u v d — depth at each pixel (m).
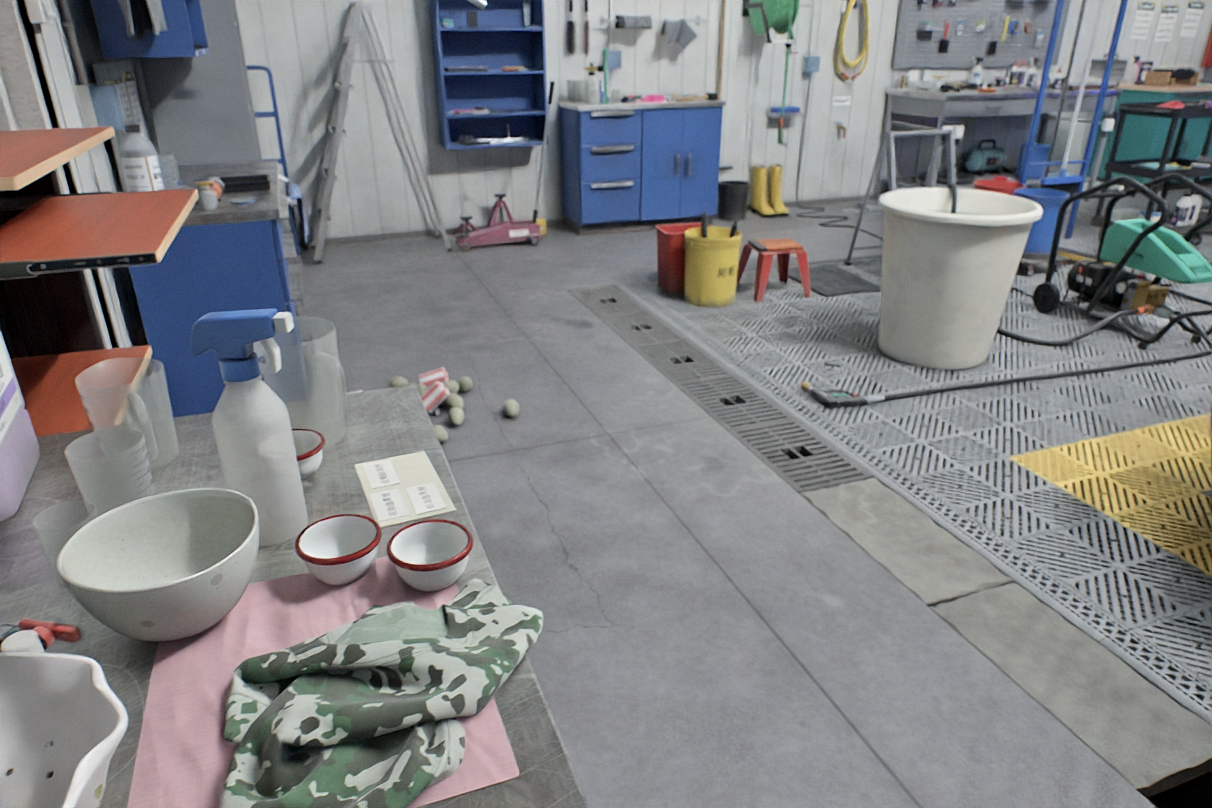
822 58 6.314
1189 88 6.946
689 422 3.043
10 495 0.864
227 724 0.598
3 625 0.679
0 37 1.810
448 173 5.681
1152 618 2.022
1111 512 2.468
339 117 4.837
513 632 0.691
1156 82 6.976
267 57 5.024
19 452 0.914
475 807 0.545
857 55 6.408
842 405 3.147
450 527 0.787
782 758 1.637
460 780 0.564
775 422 3.048
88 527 0.702
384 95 5.338
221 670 0.662
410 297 4.477
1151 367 3.533
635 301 4.402
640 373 3.478
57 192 1.811
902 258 3.398
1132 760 1.628
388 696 0.614
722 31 5.907
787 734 1.693
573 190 5.763
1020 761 1.627
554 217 6.078
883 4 6.310
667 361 3.612
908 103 6.408
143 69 2.939
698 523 2.420
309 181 5.389
